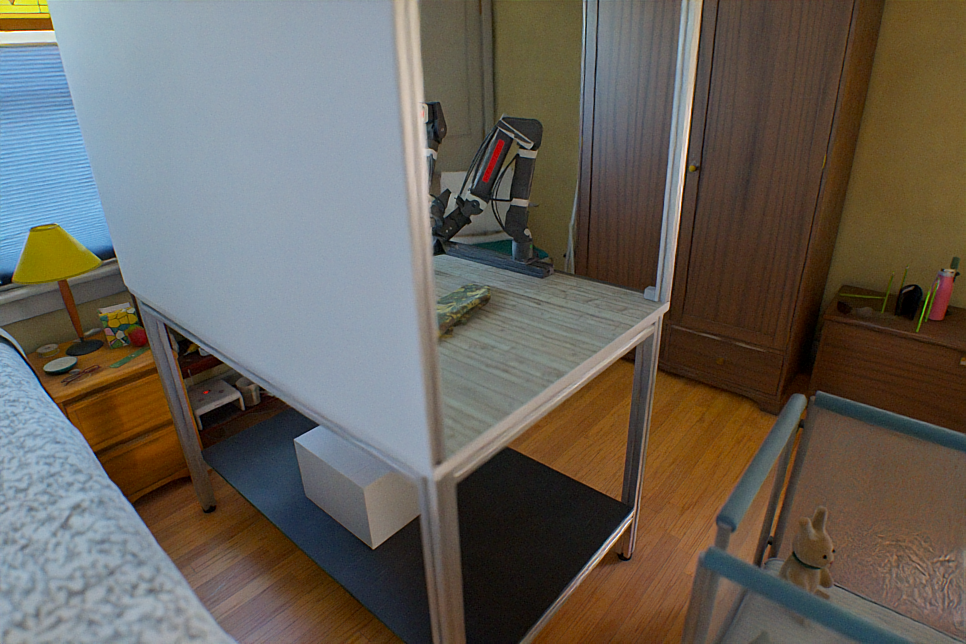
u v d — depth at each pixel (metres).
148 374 1.948
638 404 1.543
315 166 0.777
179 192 1.136
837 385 2.390
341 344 0.891
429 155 1.812
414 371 0.780
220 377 2.682
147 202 1.287
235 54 0.821
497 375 1.100
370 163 0.695
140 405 1.952
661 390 2.702
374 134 0.672
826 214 2.211
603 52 2.455
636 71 2.387
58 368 1.899
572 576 1.443
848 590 1.393
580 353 1.174
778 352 2.379
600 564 1.761
